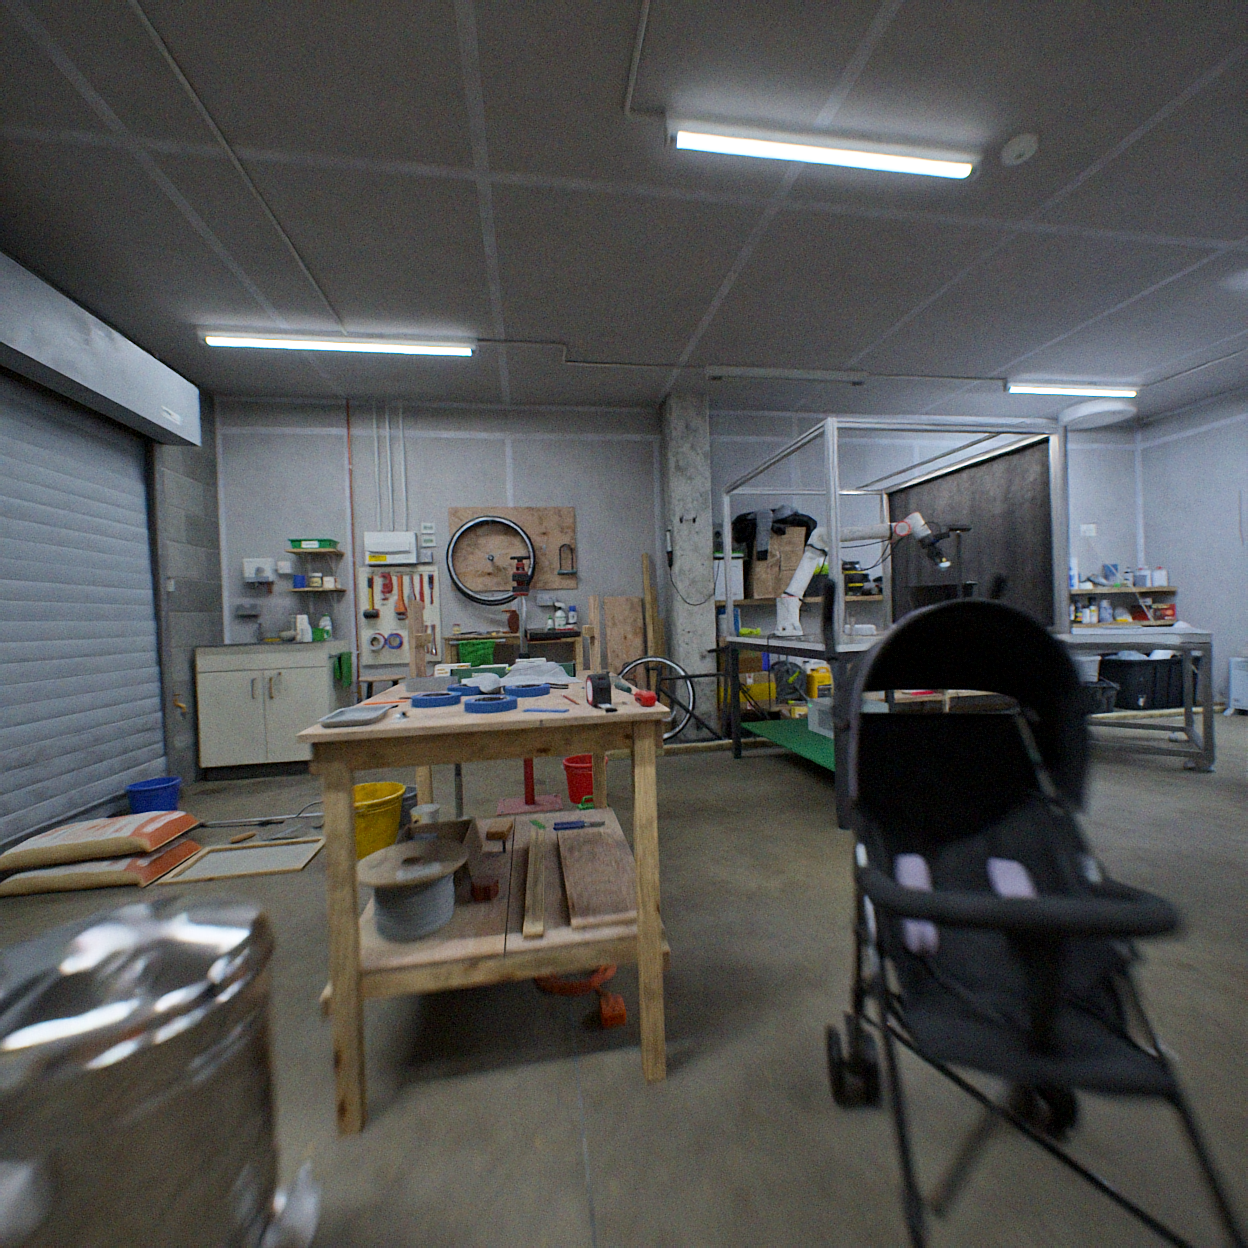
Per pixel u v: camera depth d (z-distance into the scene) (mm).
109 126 1960
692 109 1975
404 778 3744
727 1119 1141
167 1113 624
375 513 4430
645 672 4678
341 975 1128
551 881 1541
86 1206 579
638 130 2053
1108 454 5574
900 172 2295
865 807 1039
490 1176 1041
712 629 4543
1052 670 971
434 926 1291
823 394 4638
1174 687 5066
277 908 2066
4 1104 556
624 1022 1421
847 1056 1182
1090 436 5538
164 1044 623
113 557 3092
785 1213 959
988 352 3970
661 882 2162
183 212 2374
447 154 2128
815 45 1766
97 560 2976
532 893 1437
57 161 2098
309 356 3675
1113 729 4432
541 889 1456
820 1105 1165
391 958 1211
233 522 4261
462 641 4056
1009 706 5380
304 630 4034
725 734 4309
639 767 1228
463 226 2519
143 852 2379
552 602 4618
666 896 2053
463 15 1642
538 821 1994
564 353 3714
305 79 1817
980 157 2180
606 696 1263
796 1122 1129
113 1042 589
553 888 1500
